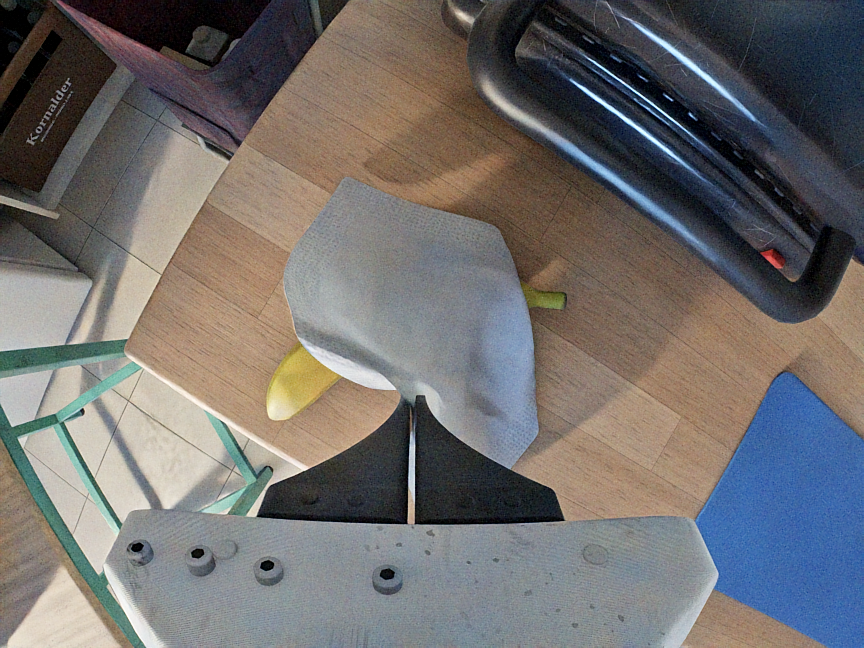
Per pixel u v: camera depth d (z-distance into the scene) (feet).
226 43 2.789
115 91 3.445
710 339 0.994
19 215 3.554
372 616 0.268
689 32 0.575
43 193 3.397
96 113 3.427
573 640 0.250
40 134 3.037
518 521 0.382
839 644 1.062
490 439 0.944
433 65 0.924
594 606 0.273
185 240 0.888
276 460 3.841
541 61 0.812
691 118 0.790
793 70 0.584
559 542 0.329
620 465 0.980
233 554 0.304
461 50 0.929
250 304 0.902
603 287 0.967
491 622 0.265
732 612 1.027
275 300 0.907
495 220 0.943
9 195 2.959
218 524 0.332
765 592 1.026
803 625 1.046
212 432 3.786
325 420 0.921
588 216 0.961
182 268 0.888
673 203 0.650
